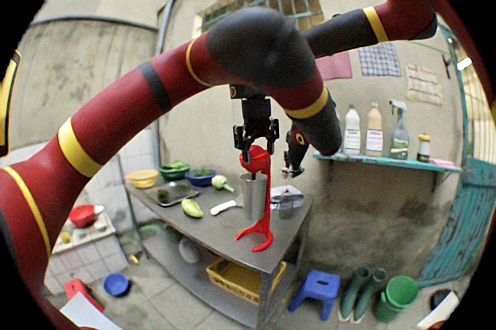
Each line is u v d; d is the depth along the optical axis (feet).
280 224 2.044
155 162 5.575
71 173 0.431
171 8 4.578
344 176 2.548
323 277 2.482
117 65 3.914
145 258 3.743
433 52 0.937
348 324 1.561
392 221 2.048
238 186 3.591
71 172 0.430
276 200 2.439
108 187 4.319
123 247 3.935
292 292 2.911
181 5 4.195
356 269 2.317
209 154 4.235
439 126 1.301
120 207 4.728
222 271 2.970
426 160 1.334
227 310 2.024
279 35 0.413
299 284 3.141
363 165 2.330
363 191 2.372
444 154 1.284
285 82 0.574
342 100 2.360
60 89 2.194
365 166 2.311
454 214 1.061
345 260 2.631
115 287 2.238
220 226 2.013
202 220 2.143
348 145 2.146
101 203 4.035
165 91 0.716
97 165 0.567
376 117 1.818
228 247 1.594
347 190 2.541
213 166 4.221
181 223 2.020
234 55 0.492
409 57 1.386
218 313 2.352
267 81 0.577
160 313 2.030
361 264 2.417
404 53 1.426
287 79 0.560
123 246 3.989
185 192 3.166
